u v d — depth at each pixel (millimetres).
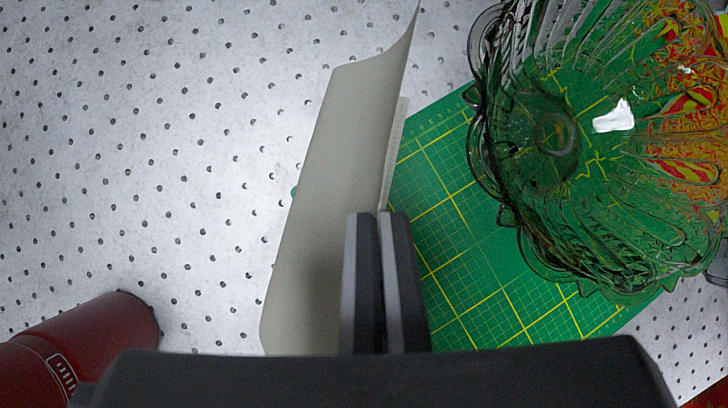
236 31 337
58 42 325
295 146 346
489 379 57
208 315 356
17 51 322
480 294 360
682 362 384
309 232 247
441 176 353
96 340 251
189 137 339
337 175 230
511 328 363
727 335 388
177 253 342
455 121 352
